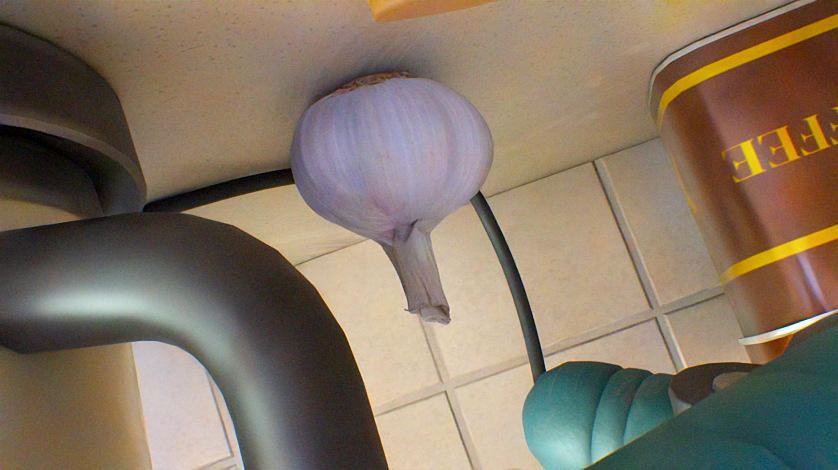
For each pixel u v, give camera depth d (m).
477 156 0.266
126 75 0.224
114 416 0.196
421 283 0.268
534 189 0.490
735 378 0.094
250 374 0.146
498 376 0.475
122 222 0.162
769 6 0.342
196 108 0.257
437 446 0.471
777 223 0.337
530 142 0.413
